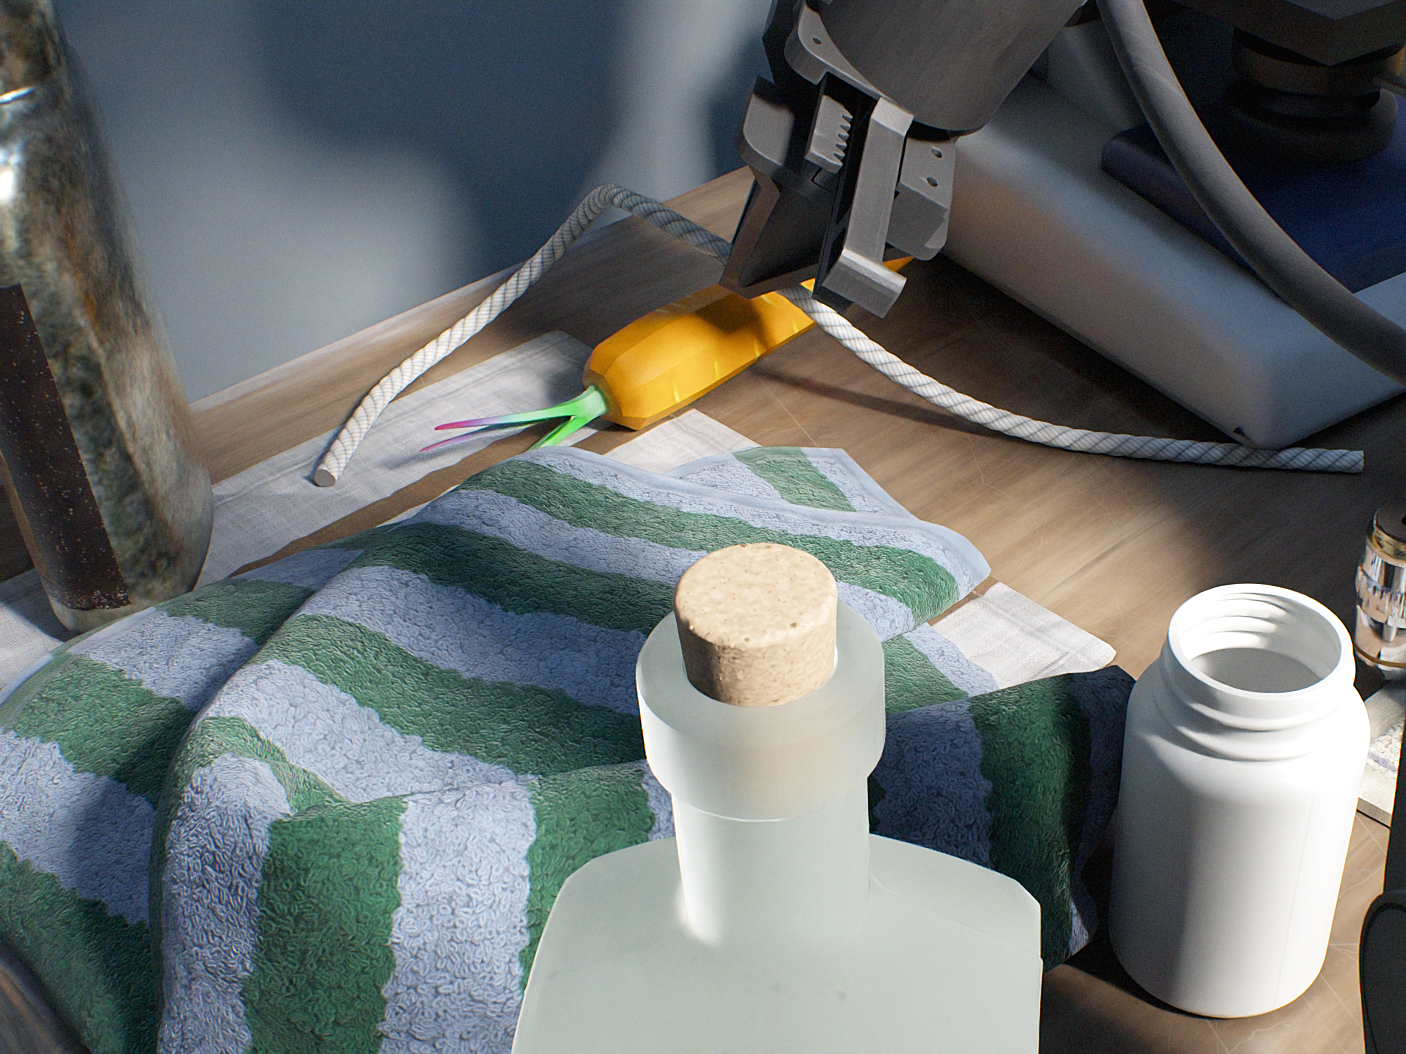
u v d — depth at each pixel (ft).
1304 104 1.865
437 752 1.233
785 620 0.618
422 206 2.116
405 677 1.273
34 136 1.328
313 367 1.958
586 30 2.174
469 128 2.116
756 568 0.641
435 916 1.068
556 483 1.528
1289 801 1.112
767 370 1.938
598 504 1.527
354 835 1.049
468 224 2.175
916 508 1.735
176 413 1.578
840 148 1.476
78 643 1.443
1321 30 1.501
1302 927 1.200
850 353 1.962
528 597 1.362
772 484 1.668
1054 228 1.855
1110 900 1.285
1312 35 1.511
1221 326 1.711
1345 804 1.145
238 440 1.847
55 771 1.337
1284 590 1.167
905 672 1.470
